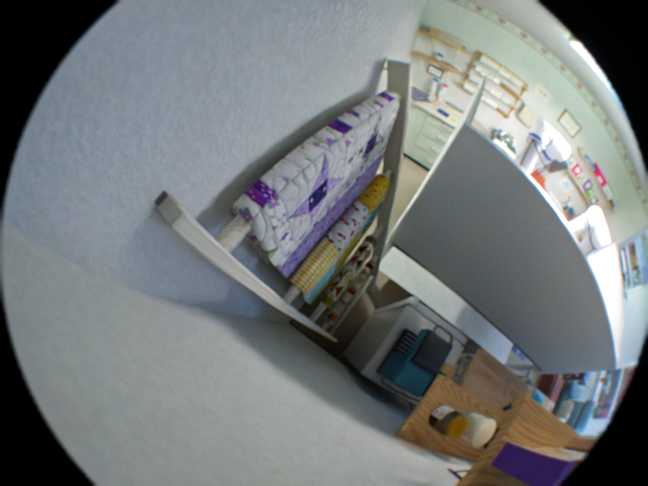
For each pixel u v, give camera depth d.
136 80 0.069
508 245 0.582
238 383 0.225
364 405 0.550
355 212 0.572
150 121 0.112
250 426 0.152
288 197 0.277
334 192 0.416
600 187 0.703
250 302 0.636
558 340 0.577
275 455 0.126
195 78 0.118
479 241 0.689
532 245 0.488
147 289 0.221
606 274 0.515
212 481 0.056
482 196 0.540
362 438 0.275
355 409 0.452
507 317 0.858
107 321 0.104
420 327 0.993
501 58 0.837
